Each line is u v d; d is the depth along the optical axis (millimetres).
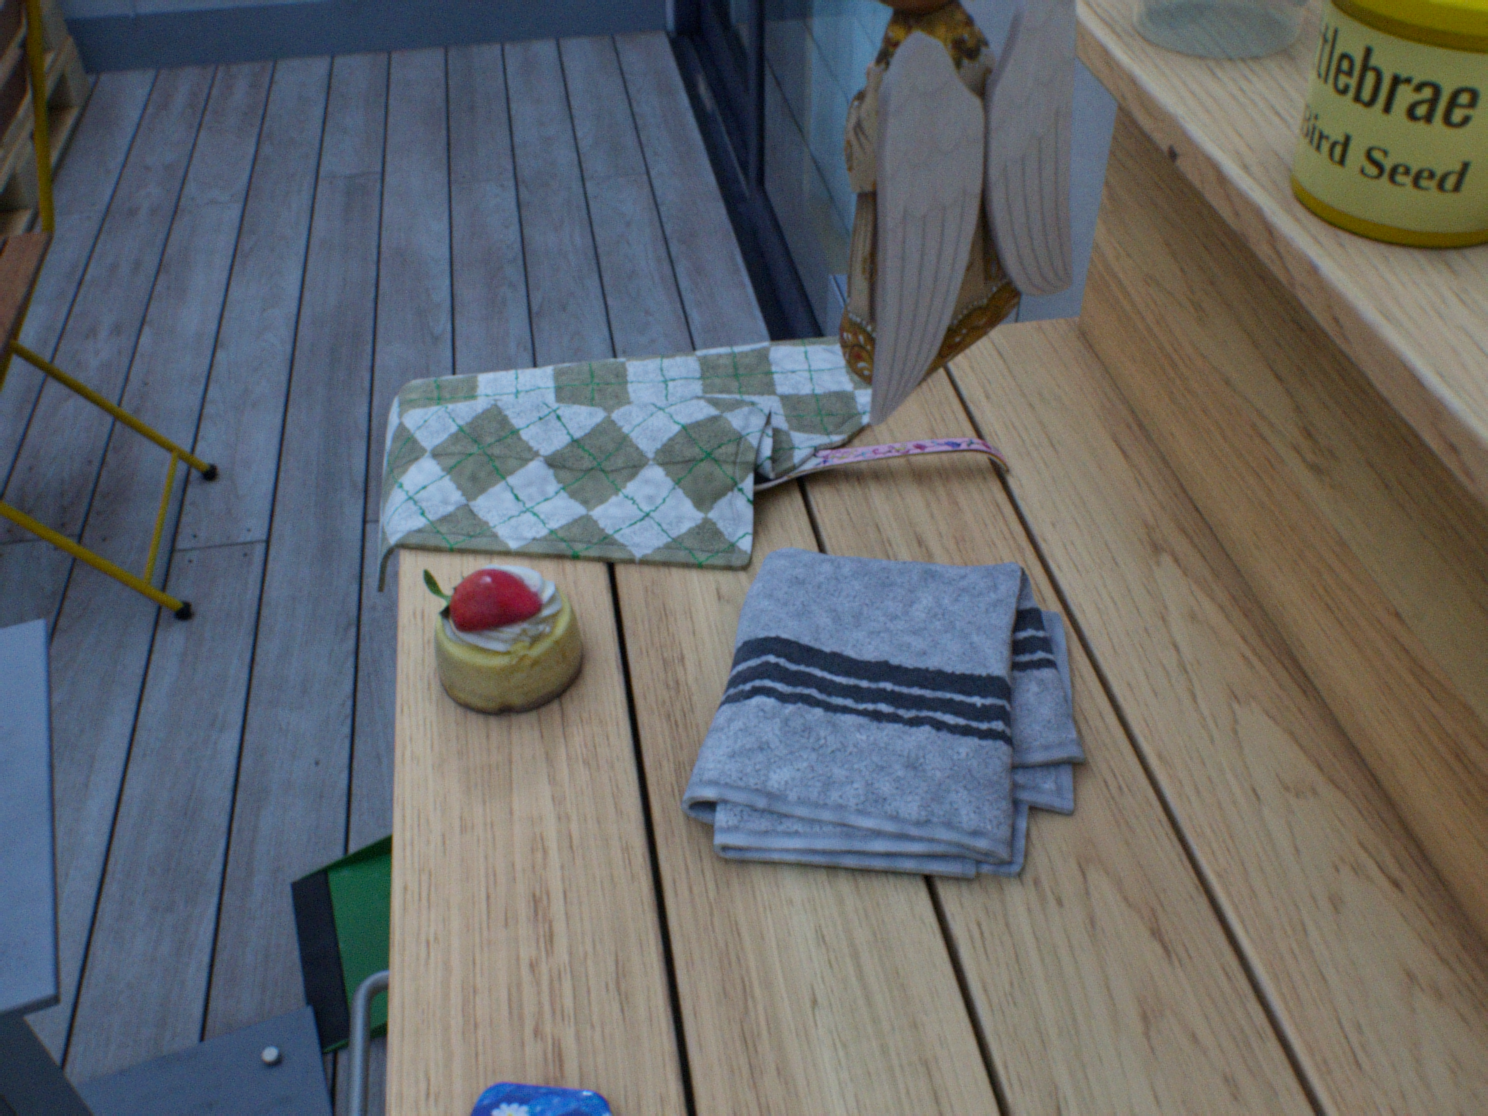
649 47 3616
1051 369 962
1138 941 621
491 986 608
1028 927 627
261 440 2345
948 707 684
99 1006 1552
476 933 628
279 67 3546
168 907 1649
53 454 2323
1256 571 780
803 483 876
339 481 2259
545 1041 588
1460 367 432
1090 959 614
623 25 3680
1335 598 701
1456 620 606
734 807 657
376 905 1642
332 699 1897
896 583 750
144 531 2170
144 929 1626
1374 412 648
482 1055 583
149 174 3100
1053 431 908
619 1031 591
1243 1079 571
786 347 973
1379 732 677
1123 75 617
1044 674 722
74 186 3060
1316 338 689
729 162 3091
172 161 3148
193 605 2042
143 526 2179
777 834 652
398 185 3045
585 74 3489
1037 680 718
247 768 1807
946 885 644
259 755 1824
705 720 723
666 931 817
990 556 817
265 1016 1540
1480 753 601
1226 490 804
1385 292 466
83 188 3052
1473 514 586
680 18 3630
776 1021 594
